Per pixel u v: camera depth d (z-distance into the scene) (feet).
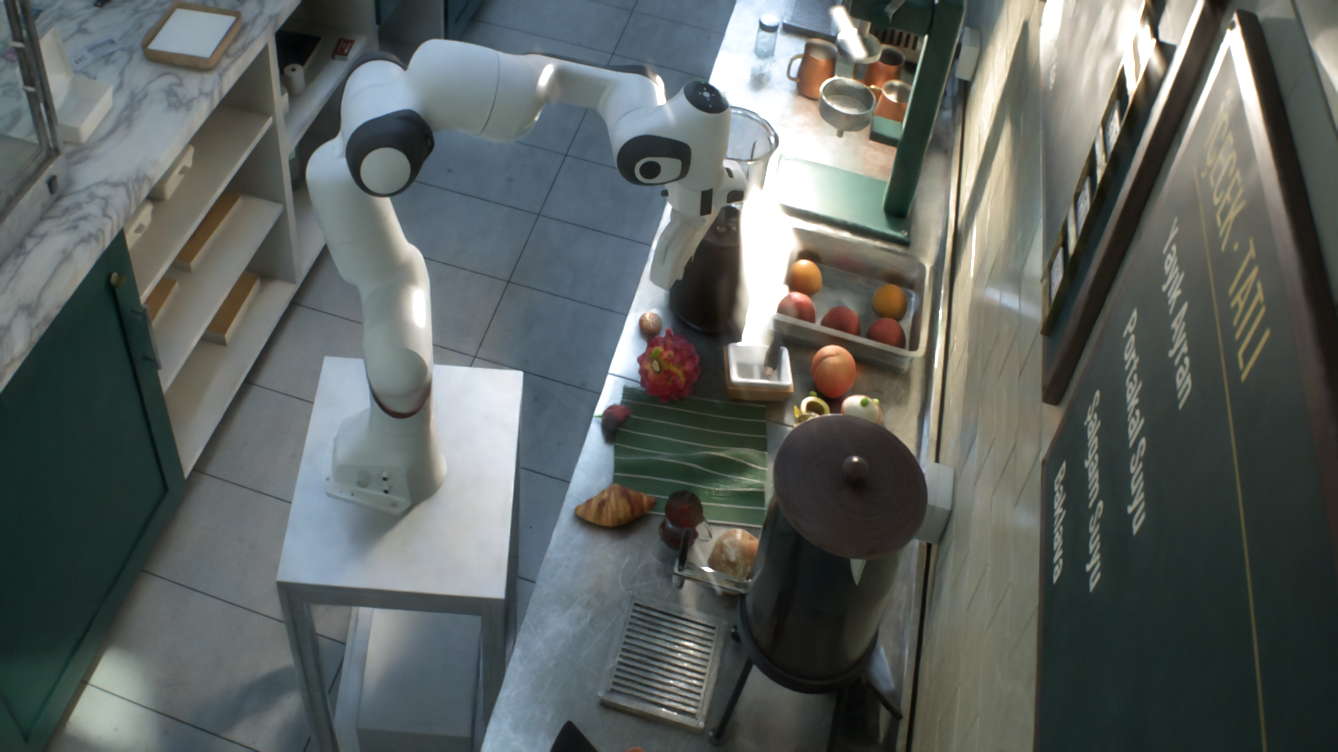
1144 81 3.601
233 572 9.370
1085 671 3.036
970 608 5.006
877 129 7.901
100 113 7.917
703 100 5.559
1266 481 2.175
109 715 8.442
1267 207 2.446
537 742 5.572
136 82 8.298
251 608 9.187
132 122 8.005
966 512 5.592
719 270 7.100
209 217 9.952
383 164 5.014
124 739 8.343
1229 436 2.411
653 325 7.310
